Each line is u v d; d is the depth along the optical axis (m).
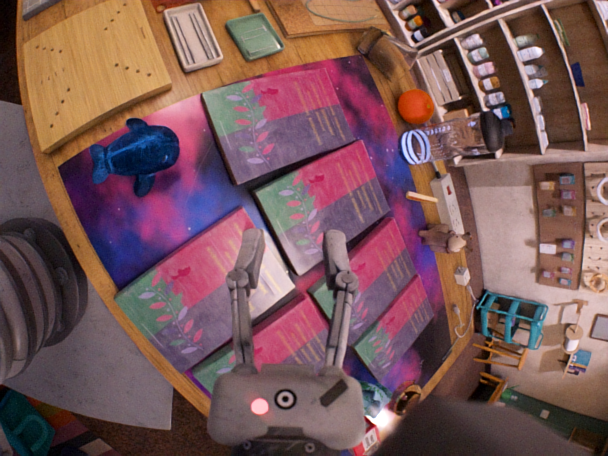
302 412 0.069
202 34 0.302
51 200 0.228
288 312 0.374
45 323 0.181
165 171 0.304
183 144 0.312
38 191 0.254
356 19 0.425
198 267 0.310
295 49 0.383
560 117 1.033
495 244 2.010
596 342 1.161
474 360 2.410
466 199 2.003
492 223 1.952
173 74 0.296
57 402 0.248
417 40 1.438
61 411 0.646
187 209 0.321
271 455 0.055
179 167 0.312
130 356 0.334
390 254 0.470
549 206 1.378
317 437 0.062
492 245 2.045
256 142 0.338
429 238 0.511
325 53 0.411
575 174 1.091
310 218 0.384
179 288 0.299
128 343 0.333
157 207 0.301
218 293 0.323
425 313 0.542
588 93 0.763
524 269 1.806
